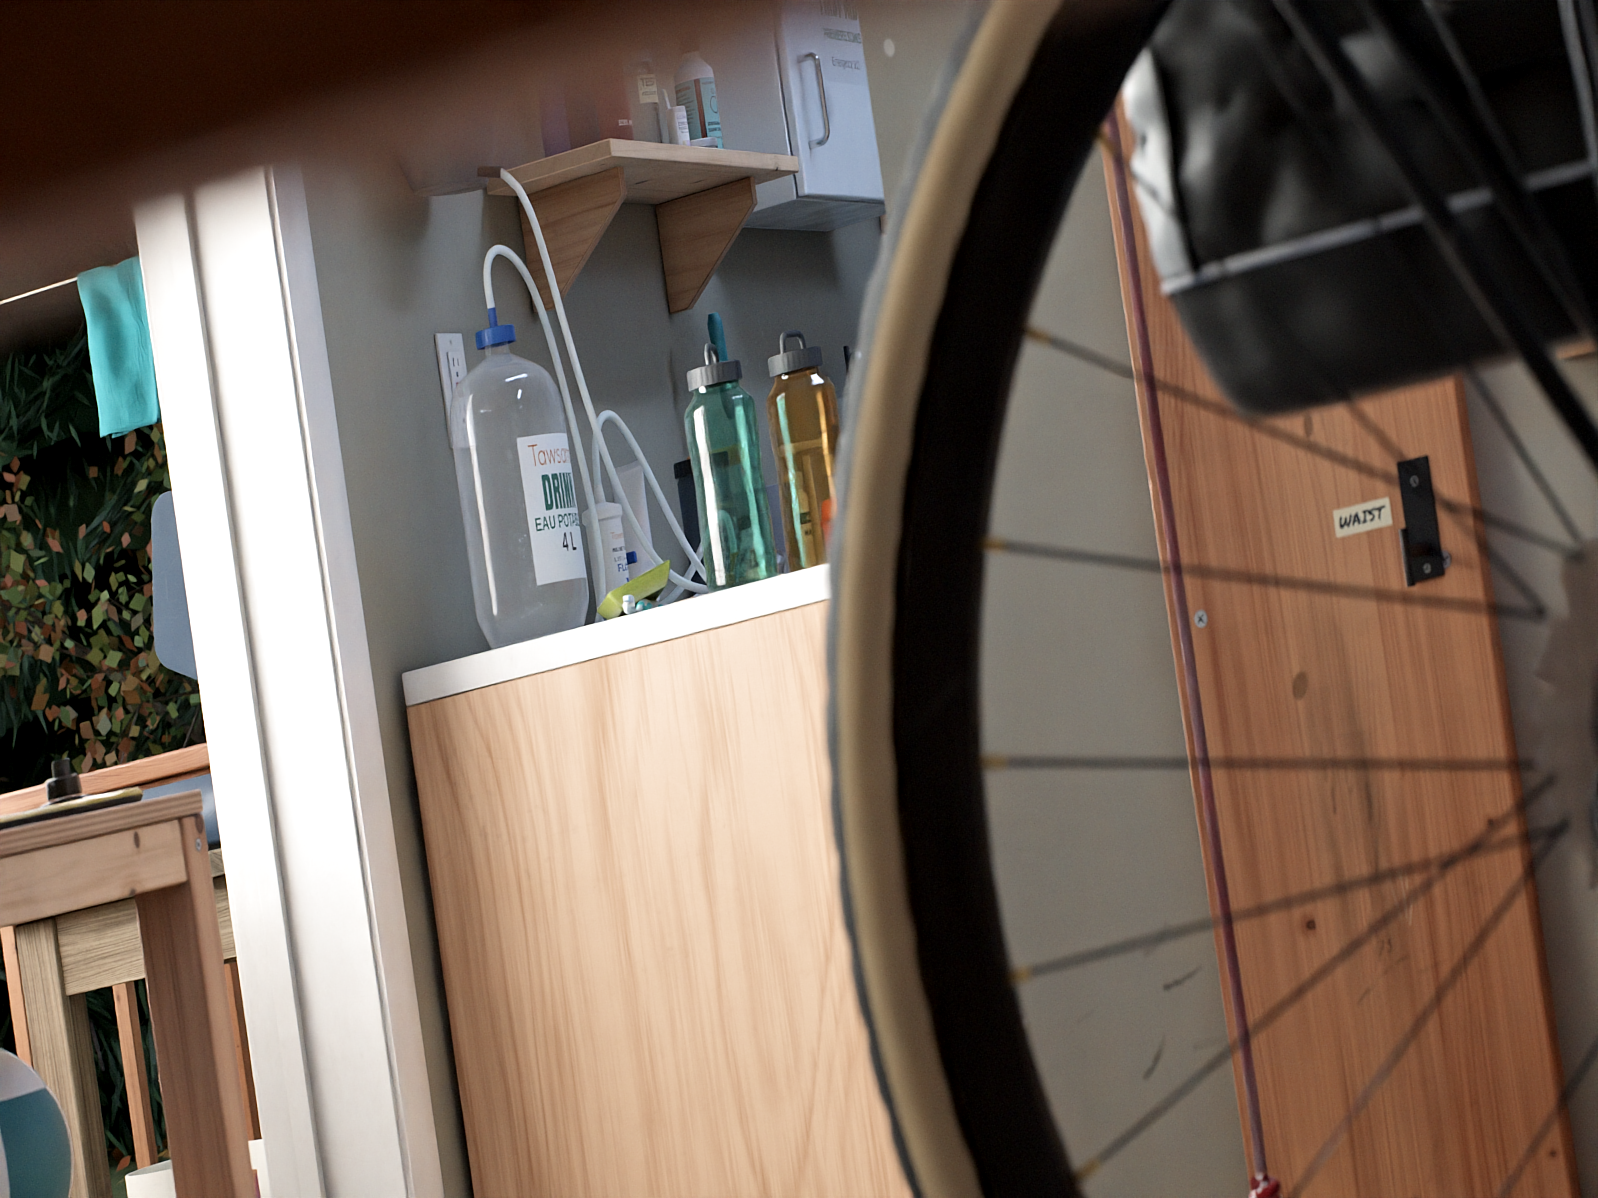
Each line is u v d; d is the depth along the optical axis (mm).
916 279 1573
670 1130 4940
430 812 5049
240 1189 3731
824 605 4840
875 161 6385
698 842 4913
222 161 223
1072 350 1575
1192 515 3585
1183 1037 3645
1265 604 3563
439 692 5038
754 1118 4898
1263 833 3571
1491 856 3495
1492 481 3522
